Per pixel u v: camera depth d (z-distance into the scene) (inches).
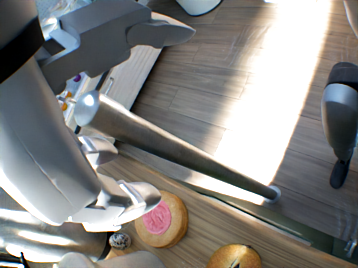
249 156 48.98
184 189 12.70
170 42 5.18
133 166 15.01
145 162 63.54
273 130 47.87
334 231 35.12
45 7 60.97
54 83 3.61
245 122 51.90
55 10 55.70
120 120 14.61
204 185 52.35
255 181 33.62
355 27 9.22
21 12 2.07
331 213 36.56
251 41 57.74
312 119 43.94
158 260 11.20
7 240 9.08
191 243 11.30
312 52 47.77
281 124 47.30
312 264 8.05
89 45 3.67
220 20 66.03
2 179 2.74
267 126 48.85
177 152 19.40
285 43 52.24
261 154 47.71
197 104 60.48
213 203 12.00
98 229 5.42
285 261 8.71
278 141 46.58
